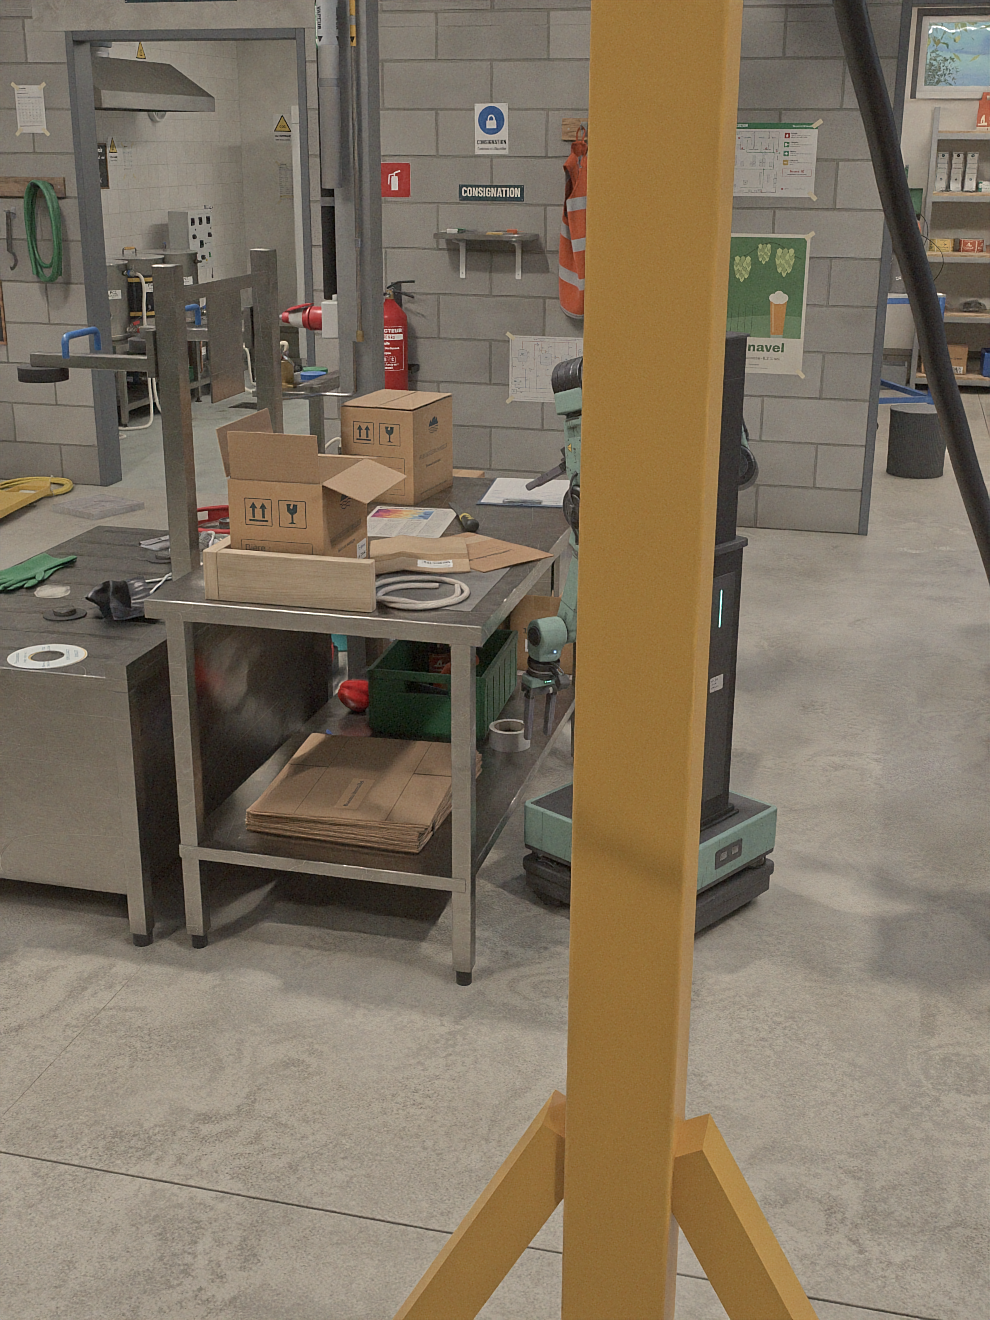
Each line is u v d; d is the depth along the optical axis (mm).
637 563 852
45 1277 2358
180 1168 2610
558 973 3227
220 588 3027
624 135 783
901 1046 2973
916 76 10514
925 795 4117
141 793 3230
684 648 860
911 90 10549
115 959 3272
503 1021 3050
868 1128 2725
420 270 6970
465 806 3040
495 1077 2868
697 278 796
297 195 11190
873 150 452
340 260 4117
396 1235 2453
